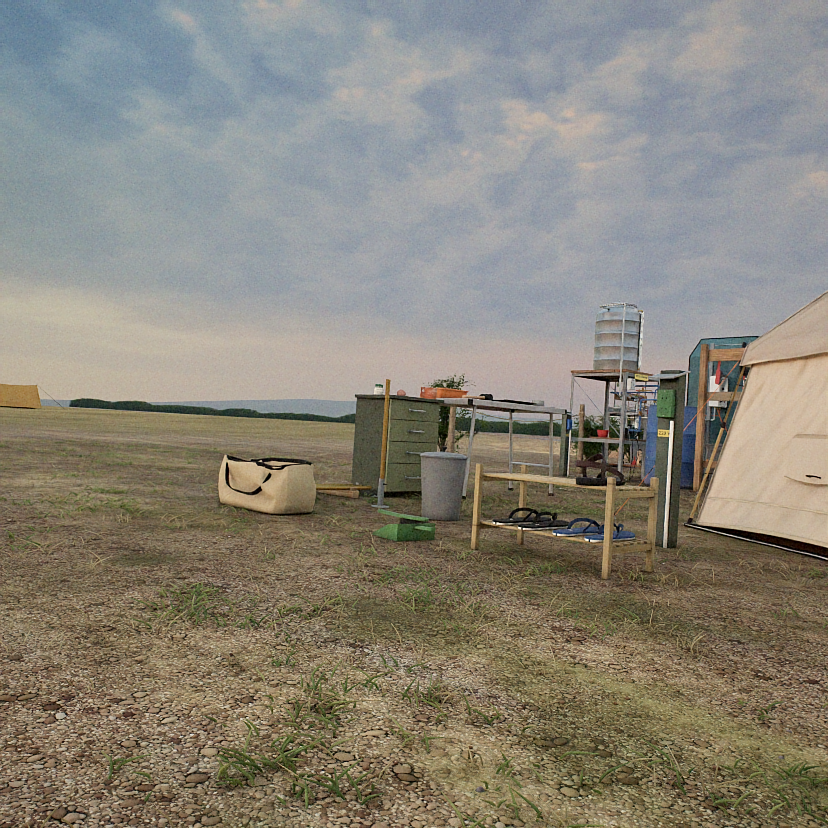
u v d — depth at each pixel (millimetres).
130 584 1921
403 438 4832
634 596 2170
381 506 4169
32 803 833
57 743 986
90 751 969
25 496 3641
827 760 1088
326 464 8277
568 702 1260
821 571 2858
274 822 825
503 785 946
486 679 1352
